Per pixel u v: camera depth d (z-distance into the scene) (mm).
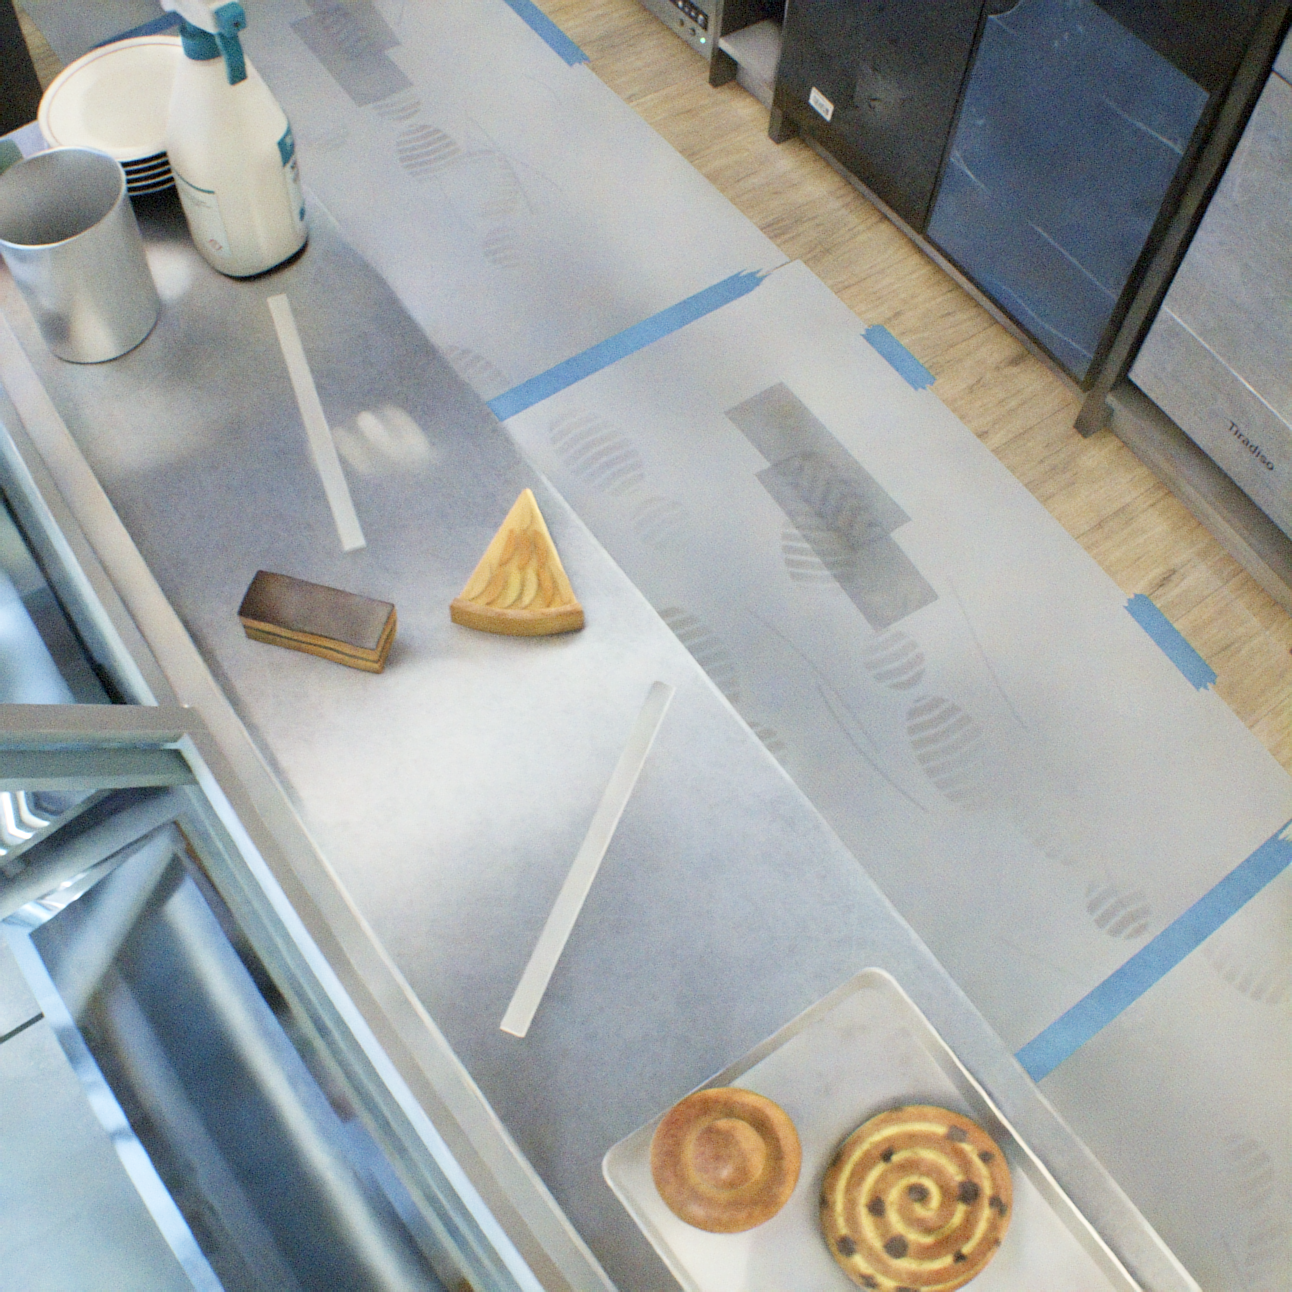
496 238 2288
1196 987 1746
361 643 866
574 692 895
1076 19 1673
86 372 999
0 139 1117
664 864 844
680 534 2030
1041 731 1909
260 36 2525
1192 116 1604
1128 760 1895
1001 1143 770
